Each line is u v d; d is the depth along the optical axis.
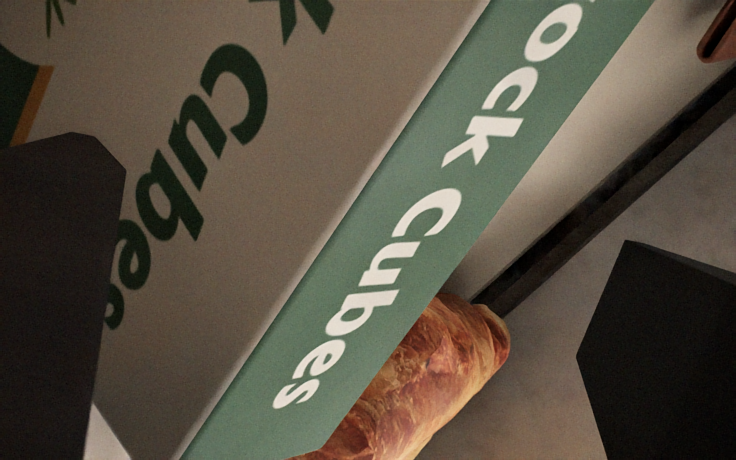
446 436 0.375
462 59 0.133
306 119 0.143
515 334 0.375
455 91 0.136
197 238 0.154
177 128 0.154
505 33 0.134
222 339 0.153
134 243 0.160
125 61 0.158
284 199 0.146
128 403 0.163
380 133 0.138
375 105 0.138
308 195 0.144
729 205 0.365
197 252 0.154
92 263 0.055
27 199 0.067
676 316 0.104
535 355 0.372
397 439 0.278
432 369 0.289
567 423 0.366
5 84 0.171
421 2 0.133
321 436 0.177
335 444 0.269
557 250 0.378
